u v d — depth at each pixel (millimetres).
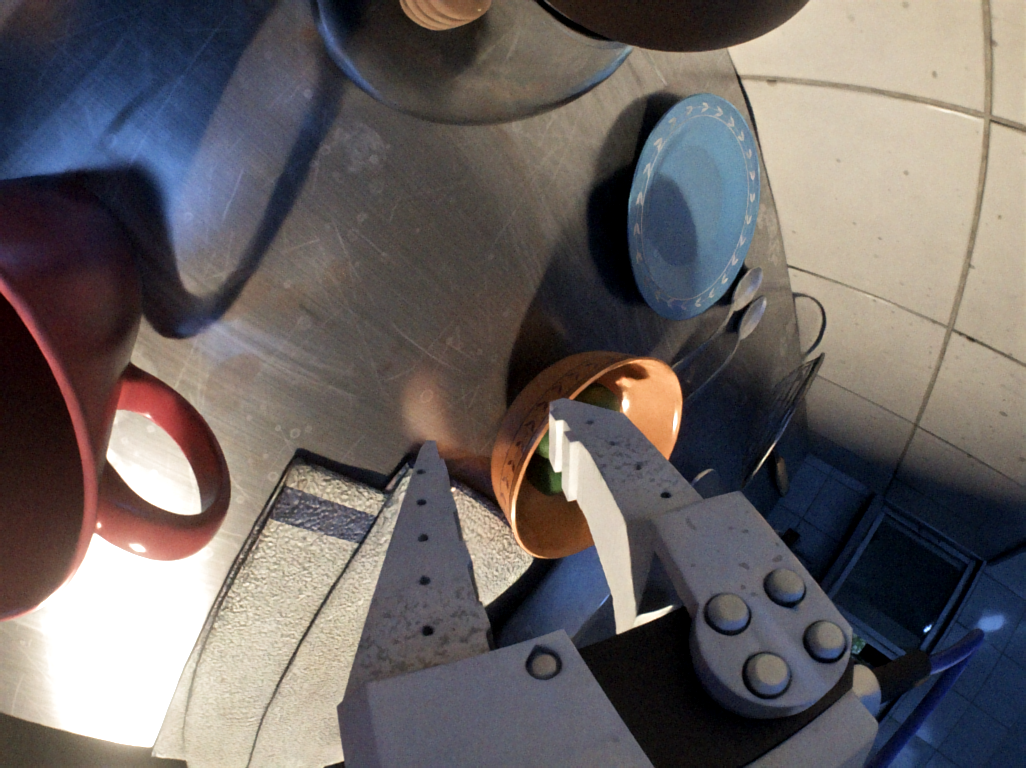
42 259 51
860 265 316
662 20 59
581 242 230
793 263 385
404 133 156
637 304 276
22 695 121
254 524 185
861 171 241
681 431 379
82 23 72
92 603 143
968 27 105
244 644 198
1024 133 120
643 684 52
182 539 85
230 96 115
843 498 1510
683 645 56
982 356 263
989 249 194
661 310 267
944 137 168
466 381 224
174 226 123
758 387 451
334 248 161
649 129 223
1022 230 161
